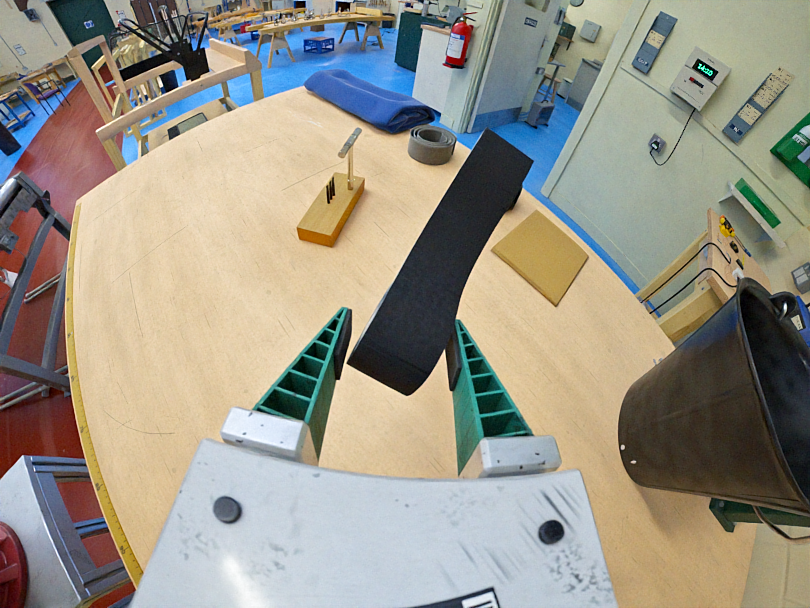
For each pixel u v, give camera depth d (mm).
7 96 2059
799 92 397
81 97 3234
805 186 520
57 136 2223
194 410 311
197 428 300
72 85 4108
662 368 314
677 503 291
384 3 4800
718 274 543
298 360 102
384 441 334
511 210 566
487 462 70
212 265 422
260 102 730
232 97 2488
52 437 713
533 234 530
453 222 144
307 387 97
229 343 365
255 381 347
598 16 2425
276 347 374
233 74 1136
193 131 635
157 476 251
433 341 119
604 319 464
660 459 253
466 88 1918
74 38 3889
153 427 283
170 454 272
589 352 427
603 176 1538
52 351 762
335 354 112
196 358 346
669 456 237
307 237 455
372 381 370
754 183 721
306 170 556
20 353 840
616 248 1728
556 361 413
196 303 385
